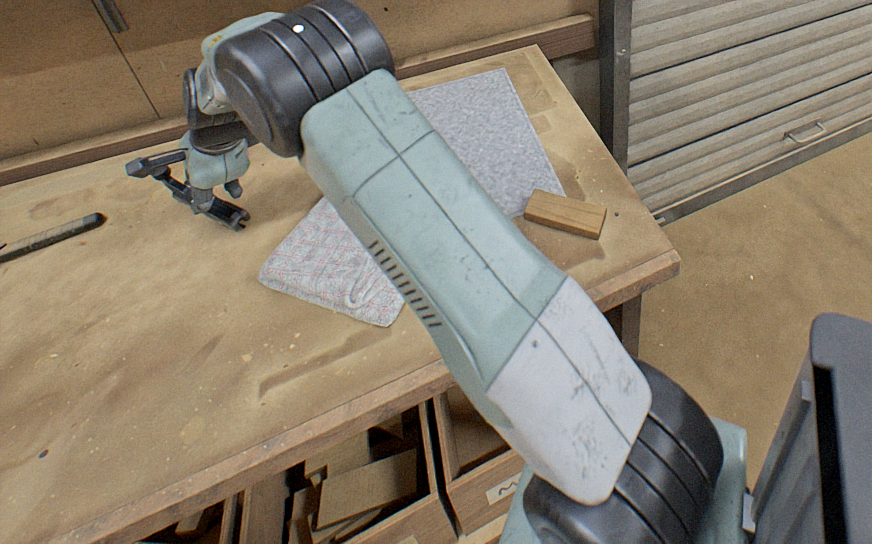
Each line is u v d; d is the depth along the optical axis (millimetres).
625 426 332
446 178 355
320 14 365
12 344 609
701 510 328
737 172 1768
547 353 320
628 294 672
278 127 325
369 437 1082
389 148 346
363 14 377
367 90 359
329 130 332
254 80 316
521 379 305
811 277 1524
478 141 898
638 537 297
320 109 335
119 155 894
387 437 1113
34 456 510
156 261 706
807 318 1417
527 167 841
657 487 316
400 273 332
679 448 336
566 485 304
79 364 588
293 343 605
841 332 324
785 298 1469
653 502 311
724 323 1412
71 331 622
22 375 578
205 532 980
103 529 461
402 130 357
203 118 544
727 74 1512
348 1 382
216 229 752
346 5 377
